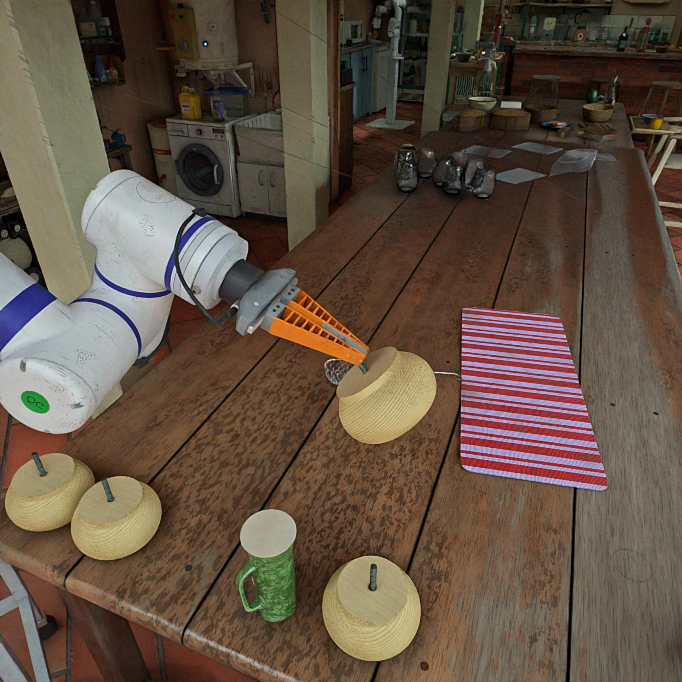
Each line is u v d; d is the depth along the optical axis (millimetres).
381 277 1522
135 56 3975
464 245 1713
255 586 663
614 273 1546
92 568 756
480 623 692
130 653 1110
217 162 3822
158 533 805
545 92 6290
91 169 1476
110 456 937
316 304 626
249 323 567
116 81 3759
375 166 5290
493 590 730
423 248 1693
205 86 4285
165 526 815
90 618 972
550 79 5717
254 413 1033
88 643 1047
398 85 8185
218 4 3456
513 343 1233
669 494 869
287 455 940
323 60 2677
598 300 1412
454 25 7846
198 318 2847
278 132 3606
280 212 3948
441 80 5249
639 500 859
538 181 2289
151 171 4391
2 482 1899
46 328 539
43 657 1208
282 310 600
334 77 3927
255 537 625
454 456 939
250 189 3944
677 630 684
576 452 943
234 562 764
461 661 653
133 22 3891
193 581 740
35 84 1270
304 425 1005
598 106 3540
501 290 1458
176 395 1078
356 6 7535
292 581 668
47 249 1546
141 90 4102
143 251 580
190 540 795
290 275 639
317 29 2547
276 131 3607
